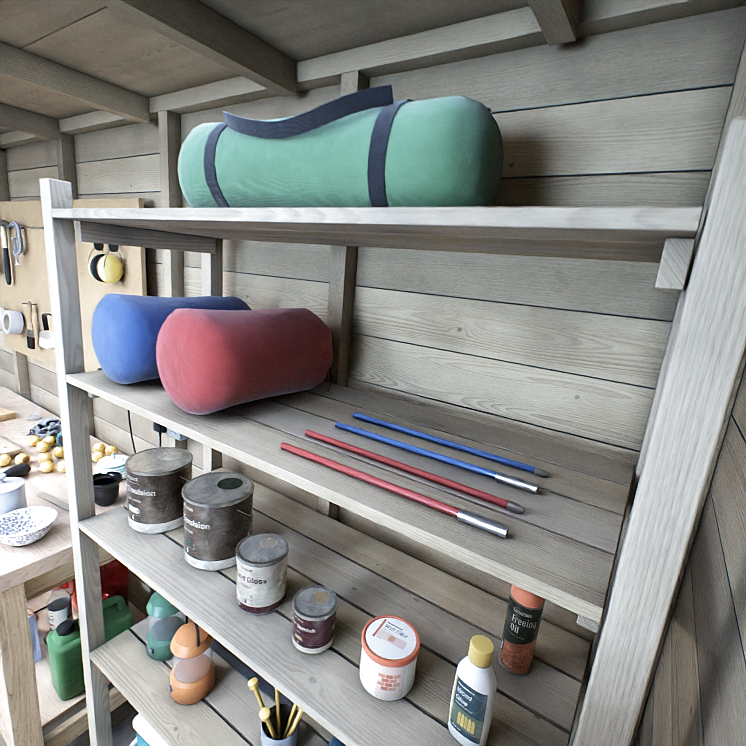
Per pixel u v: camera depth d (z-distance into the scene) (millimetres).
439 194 581
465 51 843
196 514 930
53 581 1275
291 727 954
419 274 1005
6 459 1630
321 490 598
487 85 861
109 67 1176
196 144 795
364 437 783
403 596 935
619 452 829
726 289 328
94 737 1265
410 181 590
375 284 1075
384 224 483
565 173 809
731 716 358
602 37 746
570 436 874
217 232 943
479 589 976
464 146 559
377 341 1097
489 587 1026
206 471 1428
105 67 1178
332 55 991
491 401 955
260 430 773
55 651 1414
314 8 823
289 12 843
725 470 600
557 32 707
